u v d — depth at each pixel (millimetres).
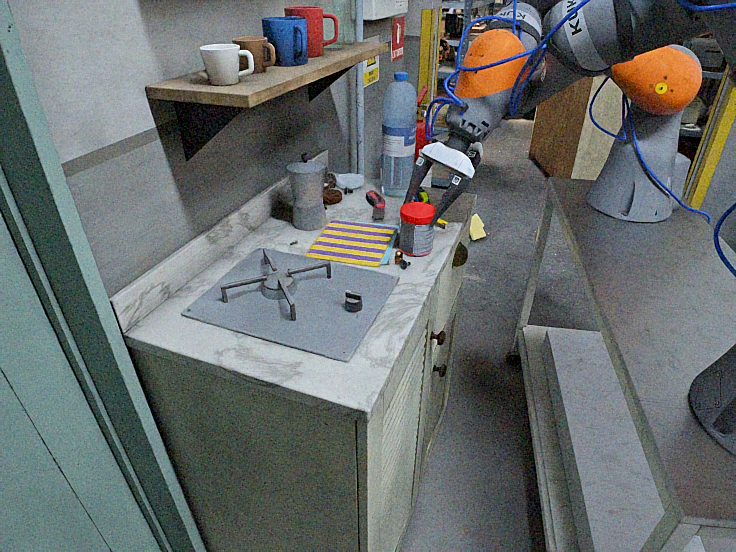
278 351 774
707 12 610
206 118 816
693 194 1804
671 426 720
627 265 1116
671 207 1354
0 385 736
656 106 1149
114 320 783
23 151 612
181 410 885
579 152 3166
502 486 1546
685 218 1332
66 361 845
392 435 923
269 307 861
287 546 1030
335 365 748
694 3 621
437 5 1869
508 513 1467
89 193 702
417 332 924
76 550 947
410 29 1878
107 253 757
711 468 656
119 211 762
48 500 862
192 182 911
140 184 792
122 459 991
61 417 856
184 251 909
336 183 1366
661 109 1151
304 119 1269
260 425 809
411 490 1357
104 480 987
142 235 820
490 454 1651
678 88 1102
